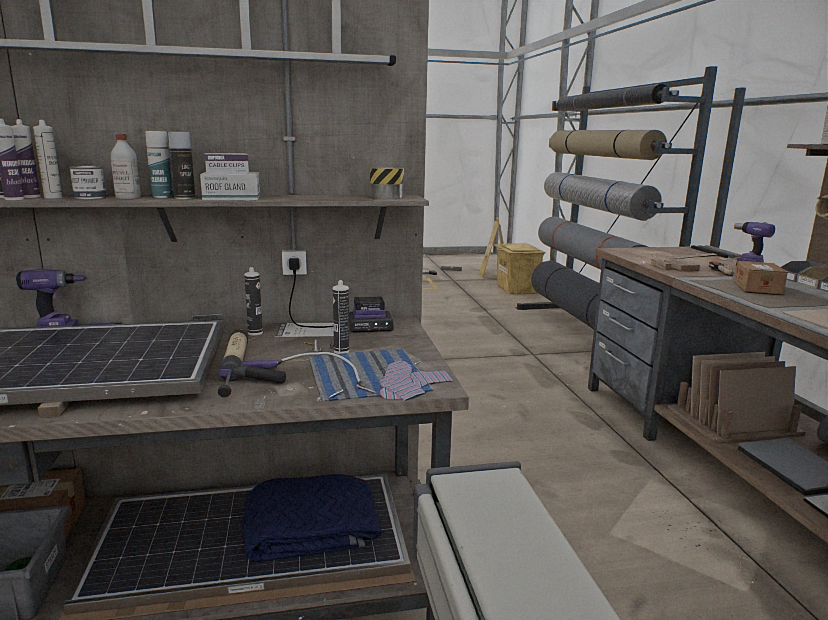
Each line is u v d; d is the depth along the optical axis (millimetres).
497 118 7514
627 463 2892
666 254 3362
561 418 3342
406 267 2227
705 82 3518
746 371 2703
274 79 1958
